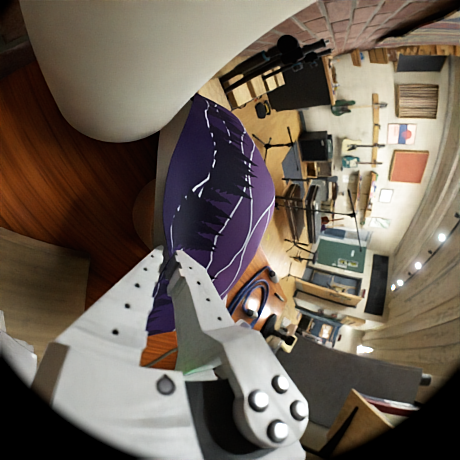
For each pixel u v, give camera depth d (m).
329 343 5.494
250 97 0.592
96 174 0.101
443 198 1.495
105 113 0.050
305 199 1.996
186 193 0.097
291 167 2.846
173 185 0.089
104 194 0.106
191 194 0.100
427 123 1.579
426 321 0.933
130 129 0.073
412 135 1.895
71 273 0.072
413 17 0.161
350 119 2.592
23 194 0.054
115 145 0.111
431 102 1.310
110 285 0.105
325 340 5.783
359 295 3.322
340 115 2.563
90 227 0.097
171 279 0.072
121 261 0.116
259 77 0.638
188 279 0.063
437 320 0.719
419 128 1.739
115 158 0.112
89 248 0.095
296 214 2.385
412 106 1.594
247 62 0.379
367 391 0.247
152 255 0.066
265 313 0.388
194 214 0.102
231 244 0.116
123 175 0.119
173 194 0.088
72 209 0.086
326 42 0.247
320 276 6.198
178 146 0.098
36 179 0.063
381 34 0.456
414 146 1.971
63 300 0.062
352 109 2.448
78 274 0.076
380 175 2.810
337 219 4.140
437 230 1.554
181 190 0.094
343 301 3.304
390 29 0.340
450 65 0.749
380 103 1.952
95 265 0.097
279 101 2.004
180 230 0.094
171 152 0.113
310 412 0.278
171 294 0.065
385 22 0.263
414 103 1.546
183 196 0.095
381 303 2.763
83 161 0.091
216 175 0.112
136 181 0.128
